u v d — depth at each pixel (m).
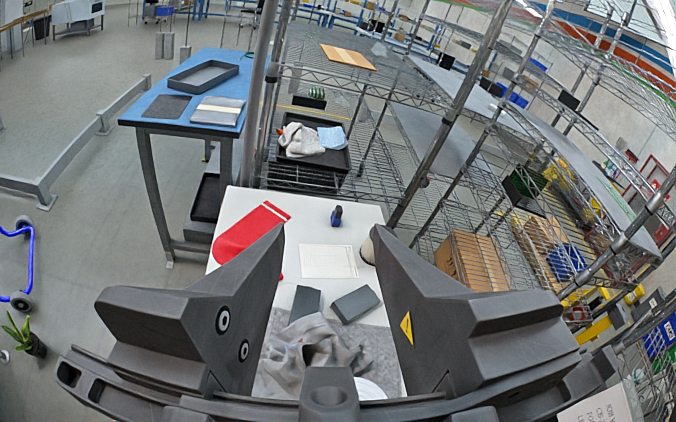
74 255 1.015
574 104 0.778
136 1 8.325
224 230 0.668
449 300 0.059
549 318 0.050
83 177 1.388
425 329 0.071
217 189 1.411
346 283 0.663
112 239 1.198
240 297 0.074
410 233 1.990
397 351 0.093
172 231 1.398
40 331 0.639
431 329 0.067
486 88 4.311
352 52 0.999
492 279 1.126
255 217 0.727
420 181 1.288
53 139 1.489
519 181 1.099
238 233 0.671
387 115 3.144
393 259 0.096
